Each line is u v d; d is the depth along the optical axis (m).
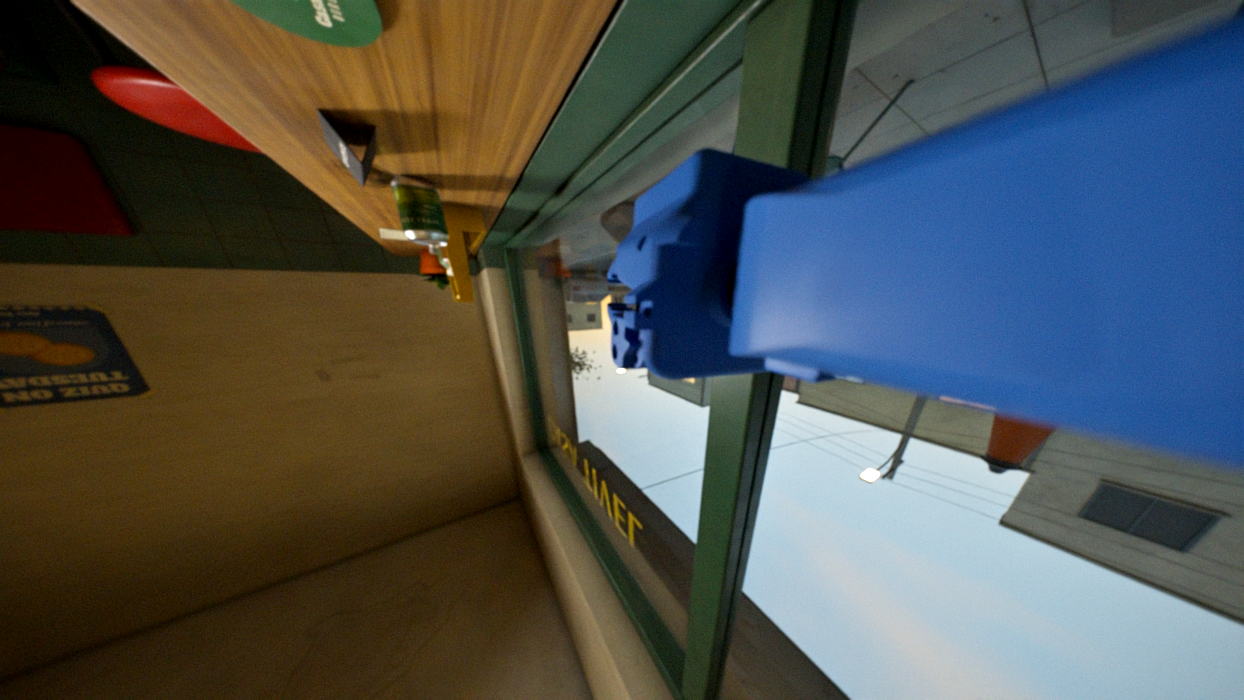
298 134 0.329
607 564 0.766
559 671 1.046
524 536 1.641
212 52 0.220
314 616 1.237
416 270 1.304
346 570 1.446
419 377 1.436
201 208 0.960
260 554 1.316
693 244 0.056
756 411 0.261
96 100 0.816
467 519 1.772
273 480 1.263
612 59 0.231
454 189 0.499
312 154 0.375
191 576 1.217
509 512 1.827
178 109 0.594
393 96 0.270
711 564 0.354
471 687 1.005
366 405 1.357
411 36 0.208
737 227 0.061
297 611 1.257
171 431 1.070
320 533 1.414
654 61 0.234
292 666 1.068
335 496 1.401
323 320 1.194
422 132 0.328
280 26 0.194
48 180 0.789
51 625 1.059
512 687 1.004
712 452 0.310
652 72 0.245
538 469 1.267
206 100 0.272
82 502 1.013
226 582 1.283
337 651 1.112
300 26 0.194
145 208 0.906
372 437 1.408
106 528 1.058
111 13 0.190
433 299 1.370
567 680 1.021
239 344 1.093
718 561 0.341
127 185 0.879
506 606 1.269
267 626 1.200
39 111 0.781
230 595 1.304
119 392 0.983
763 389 0.256
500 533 1.664
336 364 1.257
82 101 0.807
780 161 0.192
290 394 1.209
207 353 1.059
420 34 0.207
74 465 0.981
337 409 1.305
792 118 0.181
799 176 0.062
